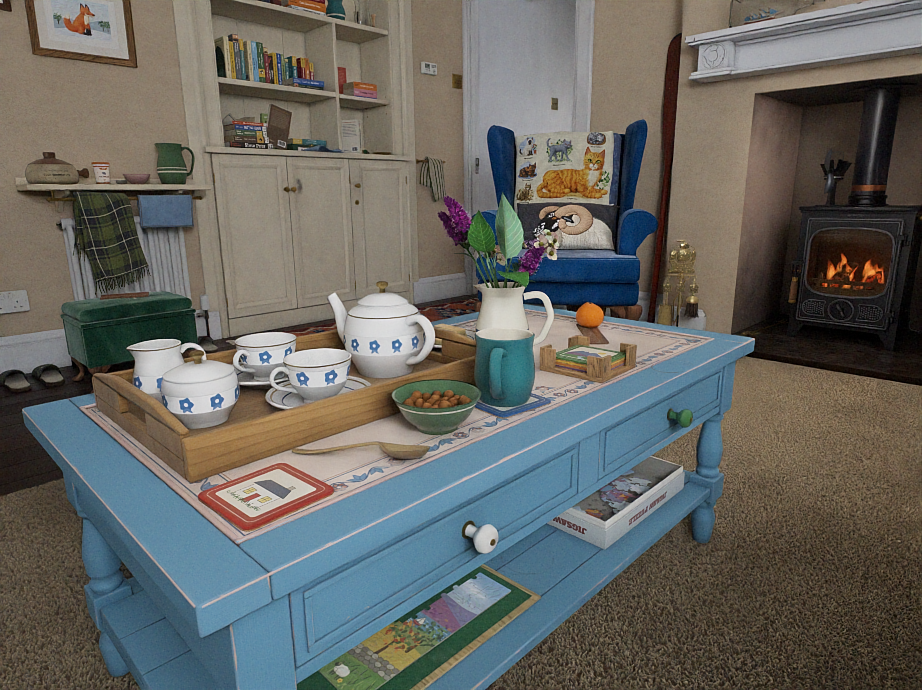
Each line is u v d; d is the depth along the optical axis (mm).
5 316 2540
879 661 937
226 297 3192
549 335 1235
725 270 2987
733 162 2870
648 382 908
